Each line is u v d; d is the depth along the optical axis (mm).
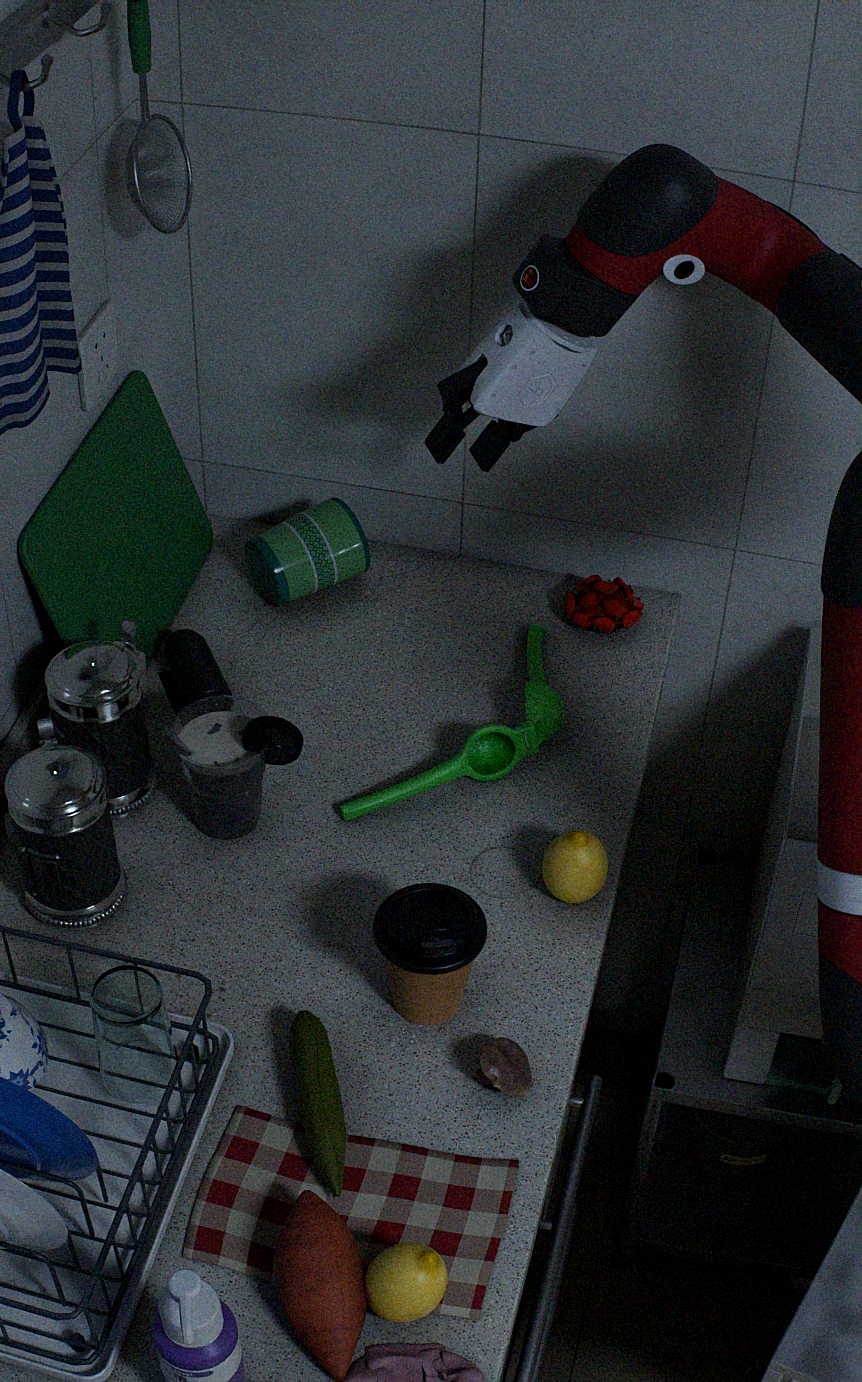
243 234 1763
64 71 1496
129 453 1809
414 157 1659
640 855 2256
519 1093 1447
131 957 1431
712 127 1566
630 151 1603
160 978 1542
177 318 1853
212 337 1860
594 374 1784
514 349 1533
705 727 2080
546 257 1481
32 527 1635
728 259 1515
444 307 1771
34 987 1516
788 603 1926
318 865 1644
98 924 1580
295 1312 1266
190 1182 1391
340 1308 1261
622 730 1787
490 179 1658
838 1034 1296
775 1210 2215
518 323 1532
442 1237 1360
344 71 1611
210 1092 1451
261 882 1627
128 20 1513
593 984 1554
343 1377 1255
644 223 1448
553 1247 1514
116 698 1579
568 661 1859
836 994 1289
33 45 1388
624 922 2352
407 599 1924
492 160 1643
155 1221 1358
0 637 1632
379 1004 1530
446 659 1856
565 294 1487
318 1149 1387
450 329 1787
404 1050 1496
